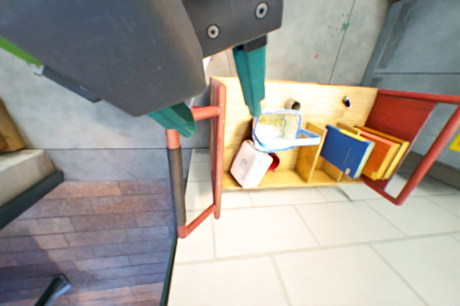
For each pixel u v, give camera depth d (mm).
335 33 1105
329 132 699
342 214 769
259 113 129
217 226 667
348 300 467
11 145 1047
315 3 1013
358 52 1182
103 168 1295
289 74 1181
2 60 919
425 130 896
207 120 1244
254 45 70
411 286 510
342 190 938
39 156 1128
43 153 1156
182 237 386
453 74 794
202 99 1170
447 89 814
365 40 1152
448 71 810
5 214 893
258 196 847
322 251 596
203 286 477
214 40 56
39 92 1011
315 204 820
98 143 1202
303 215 749
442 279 533
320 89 646
